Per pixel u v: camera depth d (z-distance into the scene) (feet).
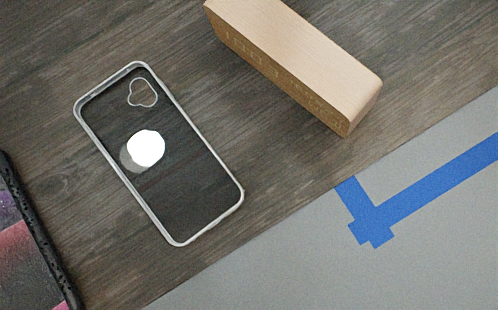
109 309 1.418
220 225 1.450
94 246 1.441
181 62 1.515
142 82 1.507
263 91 1.504
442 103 1.499
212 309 1.426
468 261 1.445
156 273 1.431
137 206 1.457
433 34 1.528
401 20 1.534
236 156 1.477
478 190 1.472
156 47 1.522
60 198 1.460
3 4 1.539
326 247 1.450
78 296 1.389
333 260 1.445
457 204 1.467
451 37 1.527
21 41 1.524
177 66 1.514
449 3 1.541
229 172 1.434
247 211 1.455
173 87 1.505
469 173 1.478
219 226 1.449
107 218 1.452
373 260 1.445
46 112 1.494
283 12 1.287
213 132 1.487
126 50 1.520
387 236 1.453
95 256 1.438
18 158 1.475
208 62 1.516
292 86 1.374
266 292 1.432
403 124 1.490
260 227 1.449
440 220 1.460
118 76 1.493
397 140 1.484
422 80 1.509
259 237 1.453
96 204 1.458
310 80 1.262
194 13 1.536
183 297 1.430
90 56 1.518
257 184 1.466
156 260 1.436
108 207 1.456
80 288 1.425
